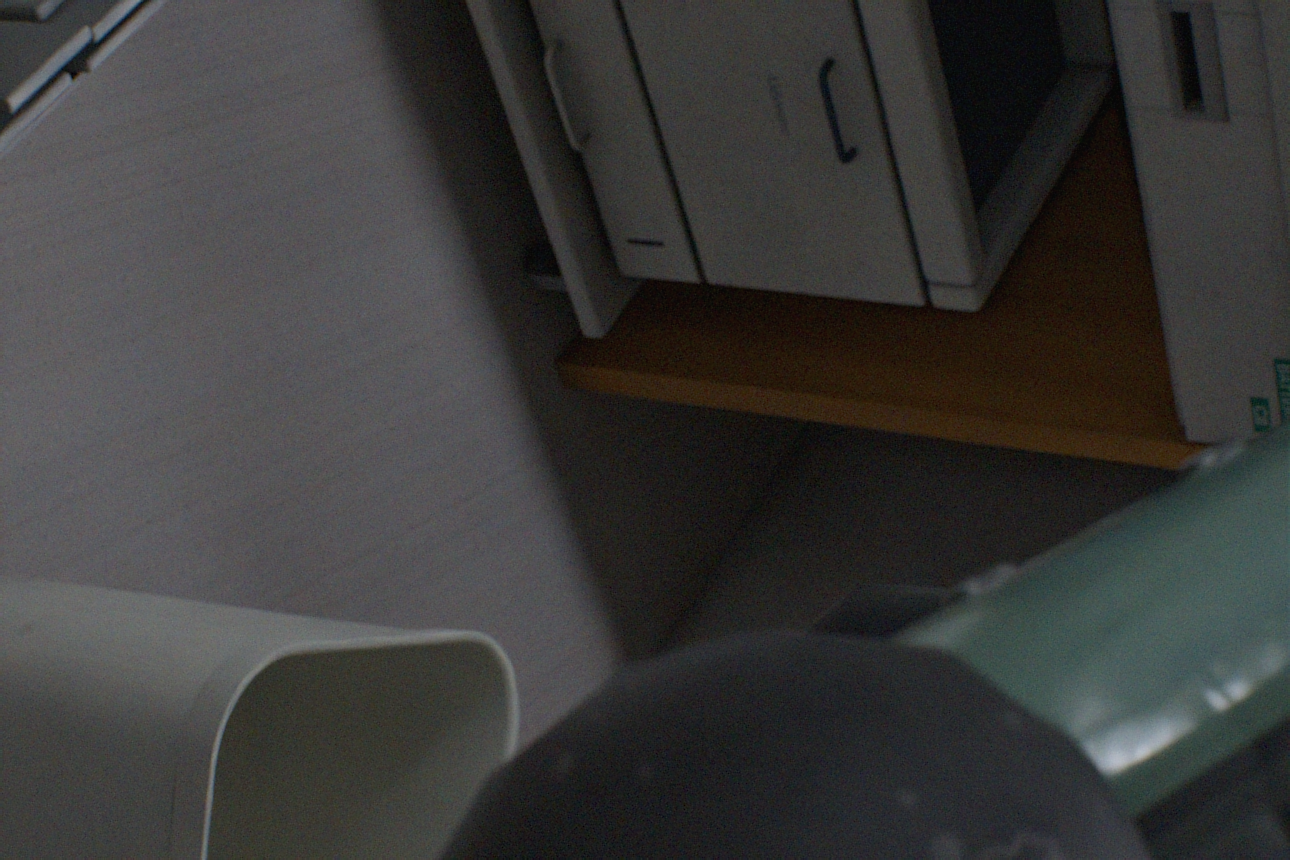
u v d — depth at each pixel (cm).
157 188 188.0
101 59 74.5
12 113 72.5
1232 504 5.9
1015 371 219.9
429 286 220.4
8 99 69.4
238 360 198.8
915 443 279.3
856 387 224.1
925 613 10.5
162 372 191.0
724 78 206.7
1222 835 5.2
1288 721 5.4
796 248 216.3
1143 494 262.6
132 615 142.1
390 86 211.9
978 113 215.5
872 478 276.5
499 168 227.7
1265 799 5.3
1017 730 5.2
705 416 266.9
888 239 210.2
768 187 212.9
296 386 205.7
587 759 5.1
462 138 222.1
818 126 205.3
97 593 154.0
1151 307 221.8
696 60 206.8
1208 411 202.8
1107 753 5.3
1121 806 5.2
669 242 223.6
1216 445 6.5
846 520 272.2
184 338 192.8
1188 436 205.8
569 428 243.5
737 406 230.9
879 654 5.3
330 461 210.9
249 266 198.6
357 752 154.6
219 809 159.9
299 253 204.0
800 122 205.9
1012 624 5.6
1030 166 221.4
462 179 222.8
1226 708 5.4
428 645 148.8
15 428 177.8
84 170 180.8
